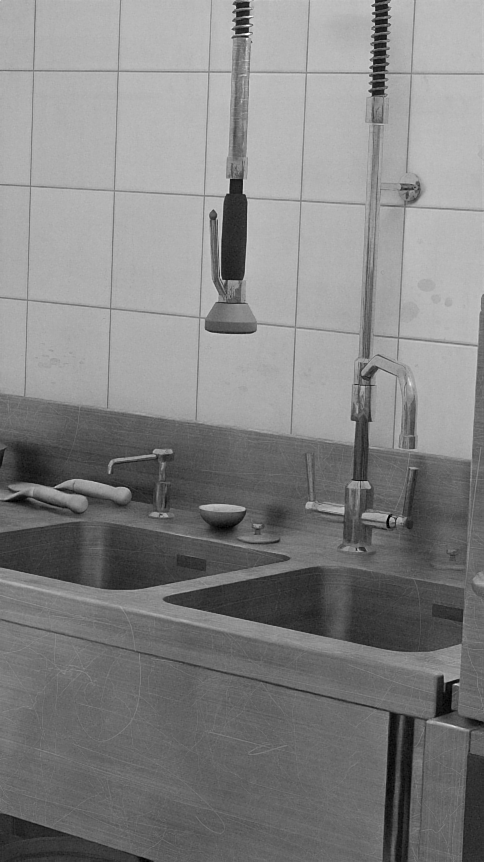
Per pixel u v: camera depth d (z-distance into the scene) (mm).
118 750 2768
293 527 3425
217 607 2964
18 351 3816
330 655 2530
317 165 3365
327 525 3382
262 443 3453
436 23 3205
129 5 3590
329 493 3375
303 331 3407
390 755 2622
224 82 3472
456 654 2594
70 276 3722
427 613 3051
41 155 3745
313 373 3400
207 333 3534
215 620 2731
